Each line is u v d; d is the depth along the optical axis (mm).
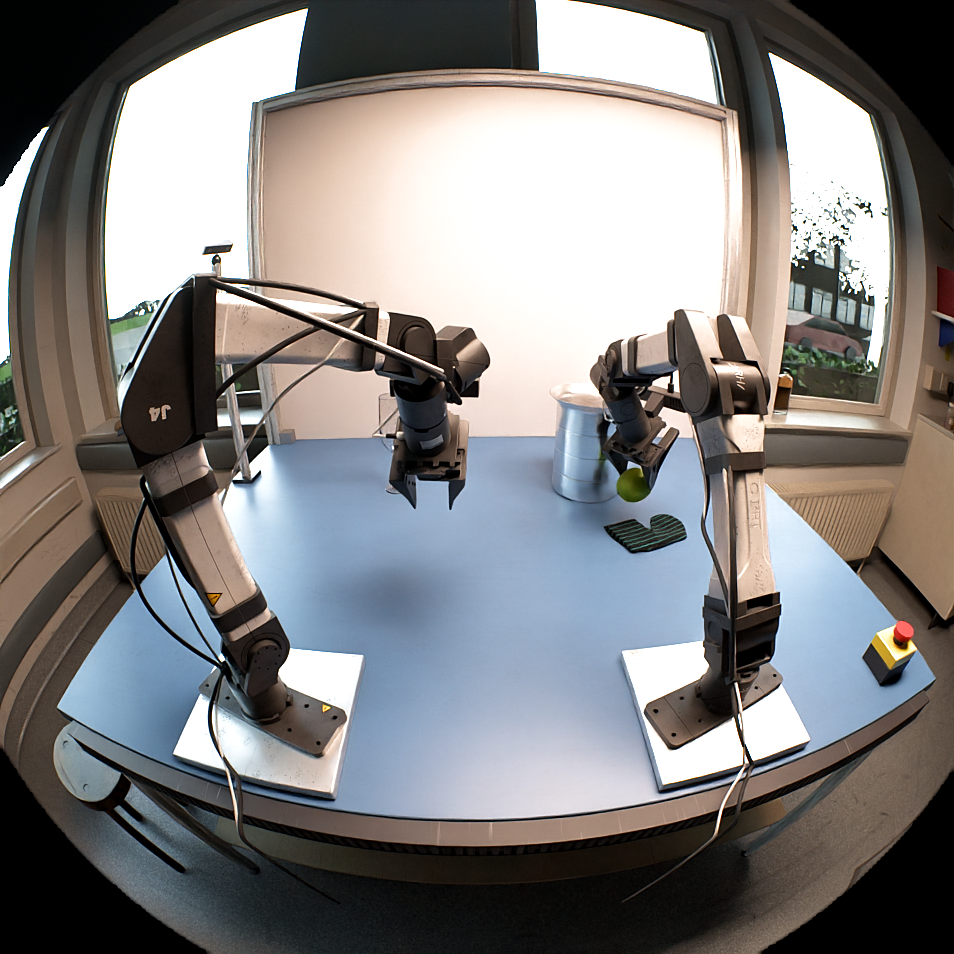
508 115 925
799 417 1556
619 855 673
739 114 1146
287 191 992
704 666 509
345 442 1274
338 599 668
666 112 899
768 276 1319
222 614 351
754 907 516
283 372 1213
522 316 1165
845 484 1532
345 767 404
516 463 1139
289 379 1222
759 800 344
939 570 1269
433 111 916
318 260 1083
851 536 1609
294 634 591
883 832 476
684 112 893
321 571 731
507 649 583
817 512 1536
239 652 372
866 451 1531
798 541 781
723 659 403
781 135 1020
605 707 485
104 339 1465
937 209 977
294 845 670
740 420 419
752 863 678
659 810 348
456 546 809
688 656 528
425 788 389
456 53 930
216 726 370
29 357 1141
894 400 1596
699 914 572
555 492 997
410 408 482
